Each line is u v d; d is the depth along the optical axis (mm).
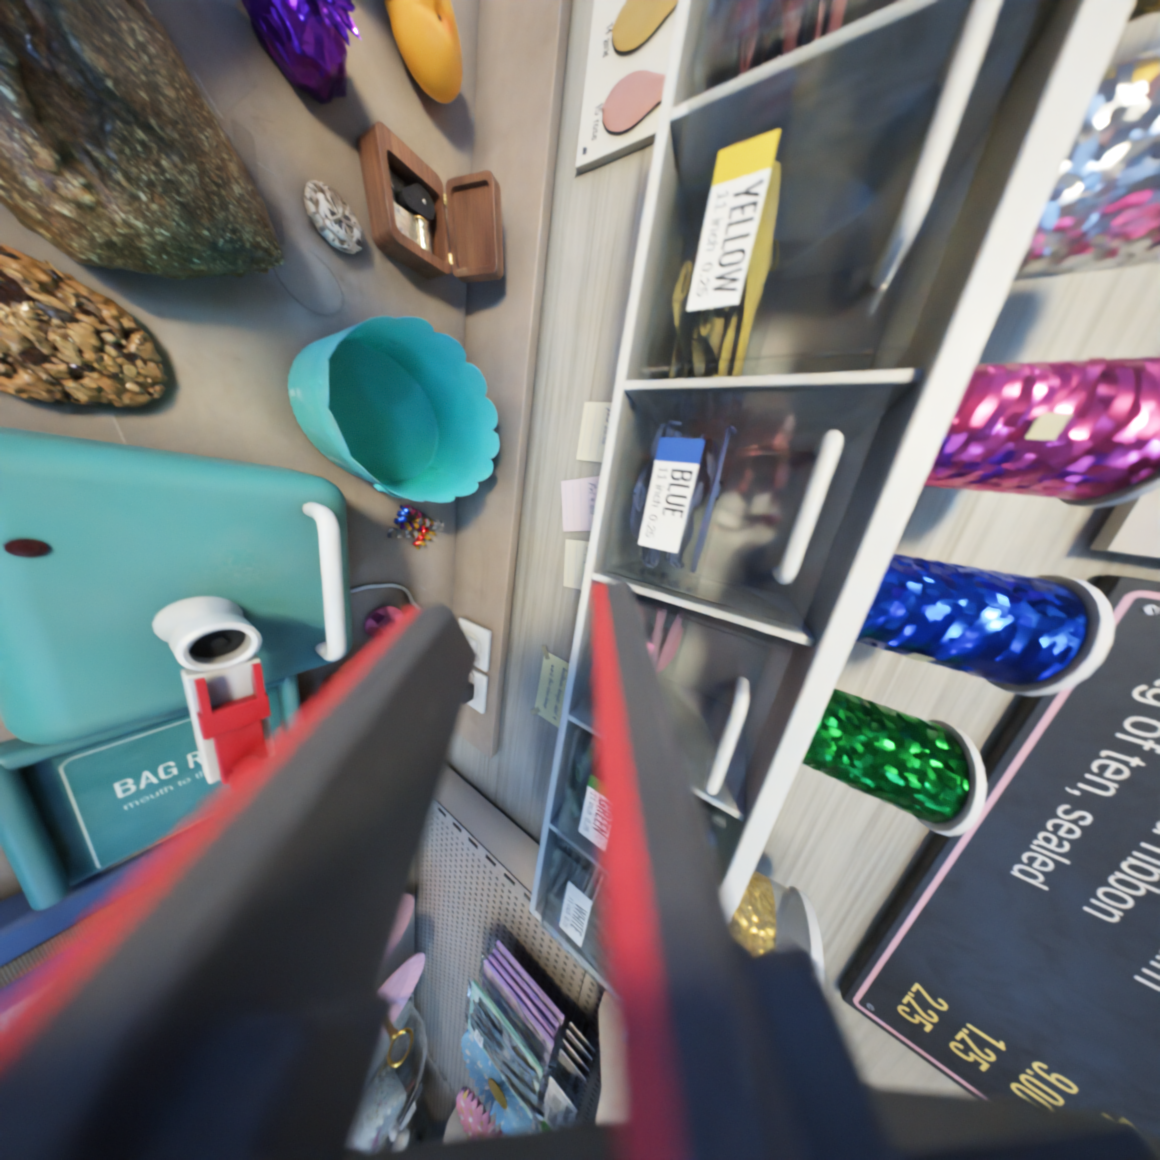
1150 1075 219
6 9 139
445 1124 849
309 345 297
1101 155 121
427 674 51
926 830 273
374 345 340
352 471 320
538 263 364
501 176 367
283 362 290
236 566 219
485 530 474
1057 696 215
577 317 368
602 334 356
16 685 162
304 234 281
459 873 587
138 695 196
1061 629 142
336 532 239
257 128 245
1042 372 141
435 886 654
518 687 523
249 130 242
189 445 256
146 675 196
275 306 277
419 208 327
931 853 267
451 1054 748
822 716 207
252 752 211
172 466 187
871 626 178
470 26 348
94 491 165
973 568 170
